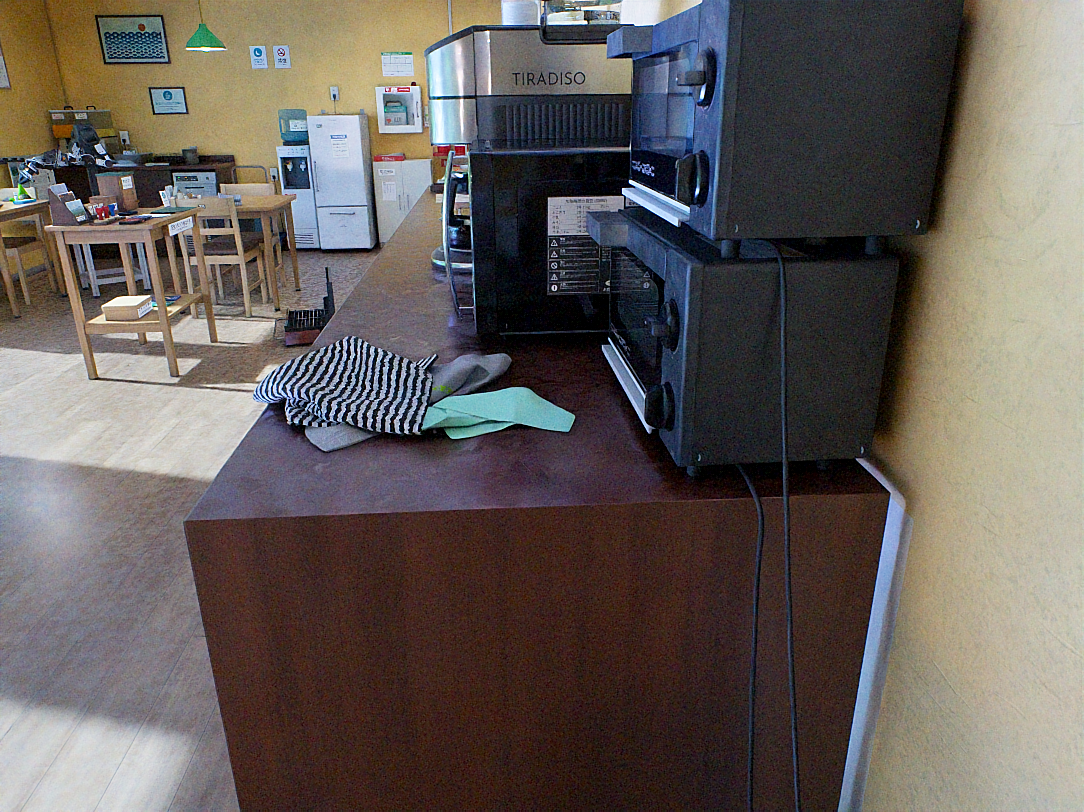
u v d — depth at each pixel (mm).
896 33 573
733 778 785
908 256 684
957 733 634
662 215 744
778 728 765
